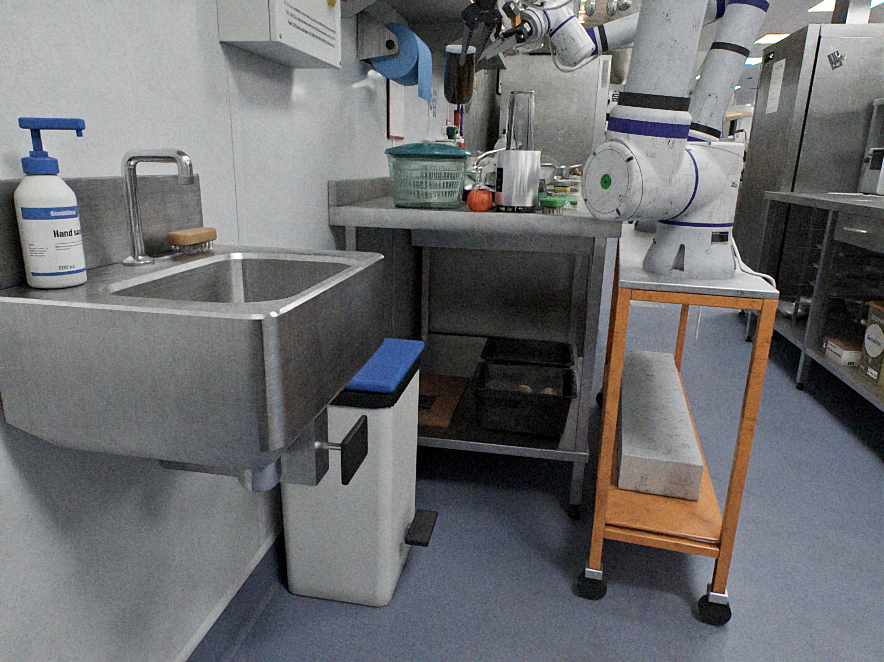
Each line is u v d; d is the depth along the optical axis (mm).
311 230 1592
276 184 1371
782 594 1528
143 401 651
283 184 1407
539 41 3535
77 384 661
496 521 1807
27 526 758
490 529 1767
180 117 1005
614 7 3463
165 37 952
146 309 623
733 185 1285
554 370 2030
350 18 1766
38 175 671
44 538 786
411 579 1548
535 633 1382
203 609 1192
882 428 2526
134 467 954
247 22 1082
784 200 3221
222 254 983
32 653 781
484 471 2095
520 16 1942
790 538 1760
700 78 1938
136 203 834
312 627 1383
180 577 1104
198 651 1179
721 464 2186
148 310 622
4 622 735
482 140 5104
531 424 1855
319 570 1446
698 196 1251
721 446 2327
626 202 1180
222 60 1117
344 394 1298
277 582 1515
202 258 938
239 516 1312
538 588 1527
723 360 3358
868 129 3380
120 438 672
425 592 1503
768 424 2537
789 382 3040
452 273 2859
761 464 2194
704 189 1249
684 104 1153
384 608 1446
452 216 1638
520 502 1910
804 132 3440
